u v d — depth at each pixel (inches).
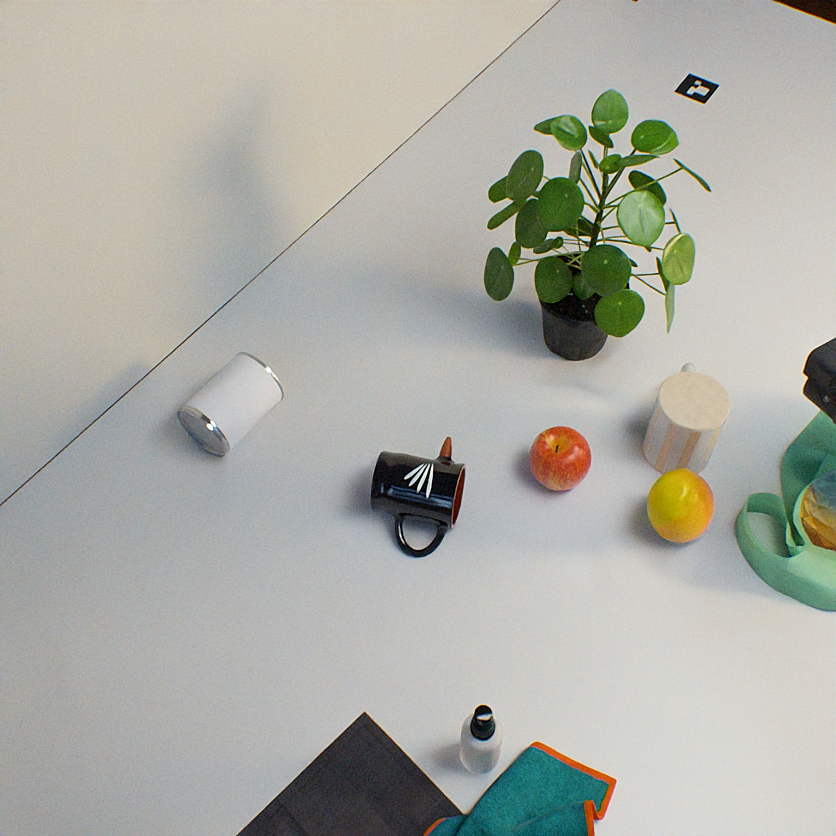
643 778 42.11
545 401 52.72
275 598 46.76
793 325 55.31
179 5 43.02
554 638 45.51
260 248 56.73
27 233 42.43
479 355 54.44
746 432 51.50
